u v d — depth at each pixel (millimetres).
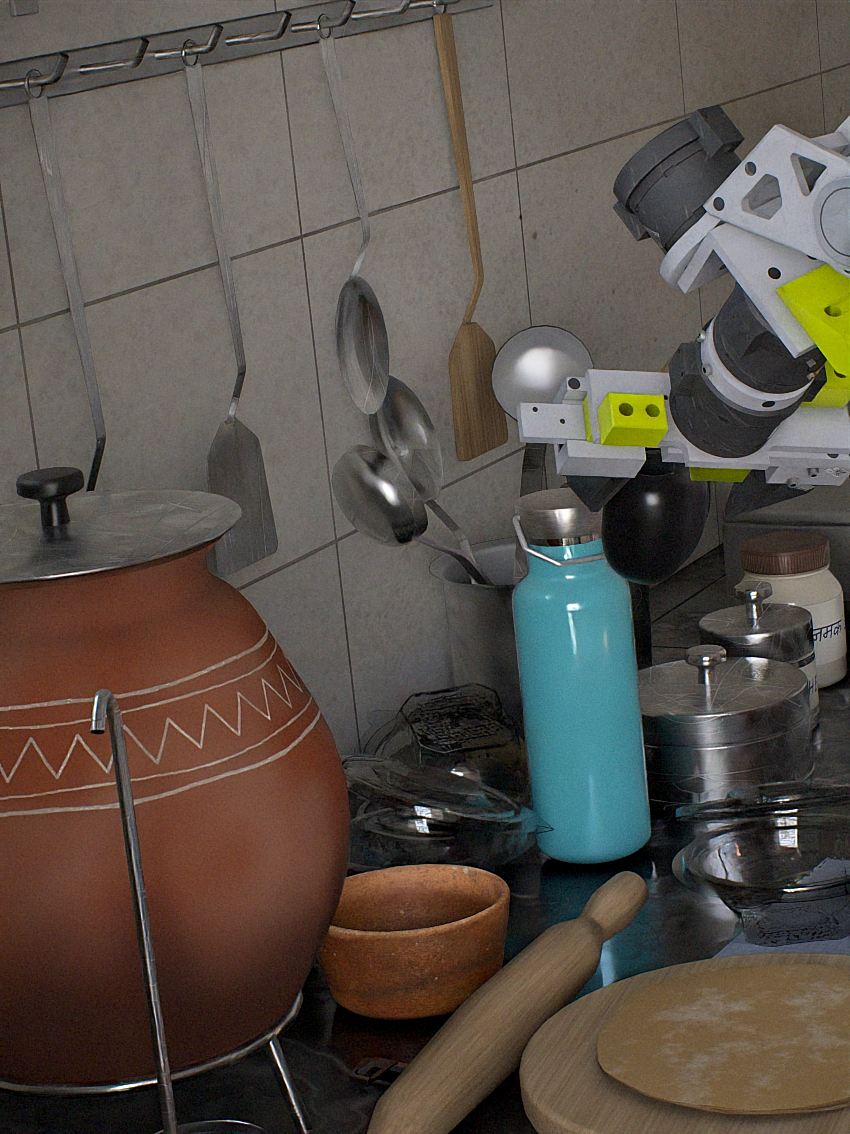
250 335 1787
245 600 1377
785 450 1487
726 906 1617
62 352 1619
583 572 1659
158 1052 1182
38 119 1544
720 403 1427
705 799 1765
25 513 1388
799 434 1488
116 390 1665
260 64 1788
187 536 1317
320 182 1853
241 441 1735
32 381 1596
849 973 1394
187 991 1304
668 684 1814
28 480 1341
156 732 1288
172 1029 1315
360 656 1914
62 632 1298
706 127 1395
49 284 1607
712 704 1766
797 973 1401
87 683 1286
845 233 1317
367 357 1862
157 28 1691
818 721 1918
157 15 1690
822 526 2093
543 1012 1433
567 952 1475
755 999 1377
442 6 1973
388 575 1943
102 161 1647
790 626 1883
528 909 1644
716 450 1465
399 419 1933
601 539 1665
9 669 1290
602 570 1667
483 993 1424
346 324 1845
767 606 1933
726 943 1564
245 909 1303
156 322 1698
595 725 1668
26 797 1276
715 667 1841
